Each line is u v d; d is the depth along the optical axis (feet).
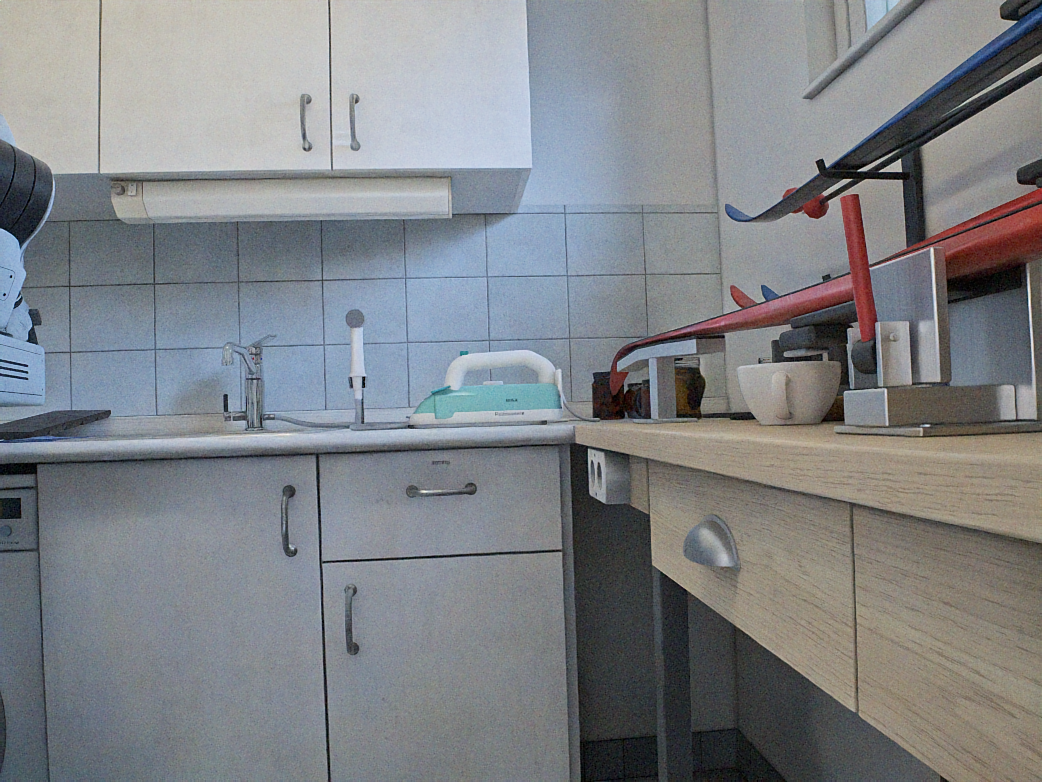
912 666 1.219
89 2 4.570
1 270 2.625
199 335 5.684
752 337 5.522
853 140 4.041
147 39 4.600
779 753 5.219
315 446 3.787
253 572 3.845
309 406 5.750
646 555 5.983
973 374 1.613
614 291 6.012
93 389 5.594
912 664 1.219
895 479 1.087
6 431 4.656
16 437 4.662
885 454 1.112
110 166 4.556
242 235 5.737
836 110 4.203
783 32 4.810
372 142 4.721
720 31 5.899
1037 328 1.442
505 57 4.821
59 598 3.744
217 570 3.827
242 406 5.700
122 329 5.628
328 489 3.895
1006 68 2.436
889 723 1.287
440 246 5.885
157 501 3.808
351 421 5.718
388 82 4.742
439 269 5.879
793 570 1.656
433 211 5.020
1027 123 2.792
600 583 5.940
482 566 3.962
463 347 5.880
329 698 3.864
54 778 3.713
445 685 3.925
